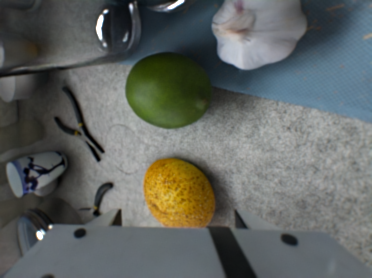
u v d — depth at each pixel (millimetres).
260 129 158
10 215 557
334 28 122
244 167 171
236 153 173
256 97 156
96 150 303
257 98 156
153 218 252
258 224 132
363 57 116
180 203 177
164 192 185
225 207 188
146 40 209
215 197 193
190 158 203
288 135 147
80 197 360
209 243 91
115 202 296
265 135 157
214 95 176
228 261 76
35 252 93
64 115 344
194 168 189
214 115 179
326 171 137
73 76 306
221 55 137
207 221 182
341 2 118
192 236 96
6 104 446
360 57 117
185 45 183
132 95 152
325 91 129
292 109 143
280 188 157
